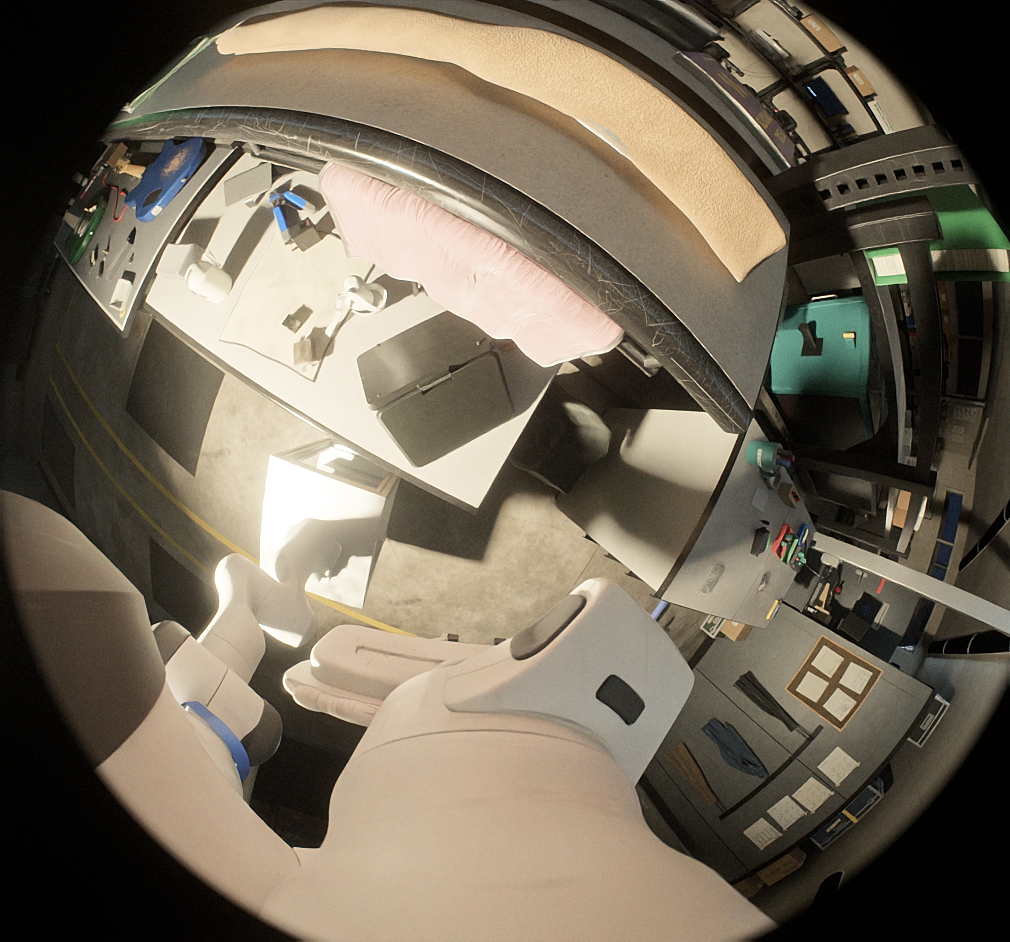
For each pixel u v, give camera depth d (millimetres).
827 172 93
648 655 80
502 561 1574
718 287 156
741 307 165
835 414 601
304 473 702
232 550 1102
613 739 62
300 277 462
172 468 904
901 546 535
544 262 139
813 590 1727
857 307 476
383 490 850
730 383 170
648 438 1131
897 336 303
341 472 1038
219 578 343
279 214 385
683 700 76
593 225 125
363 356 523
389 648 141
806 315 681
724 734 1522
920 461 283
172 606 924
